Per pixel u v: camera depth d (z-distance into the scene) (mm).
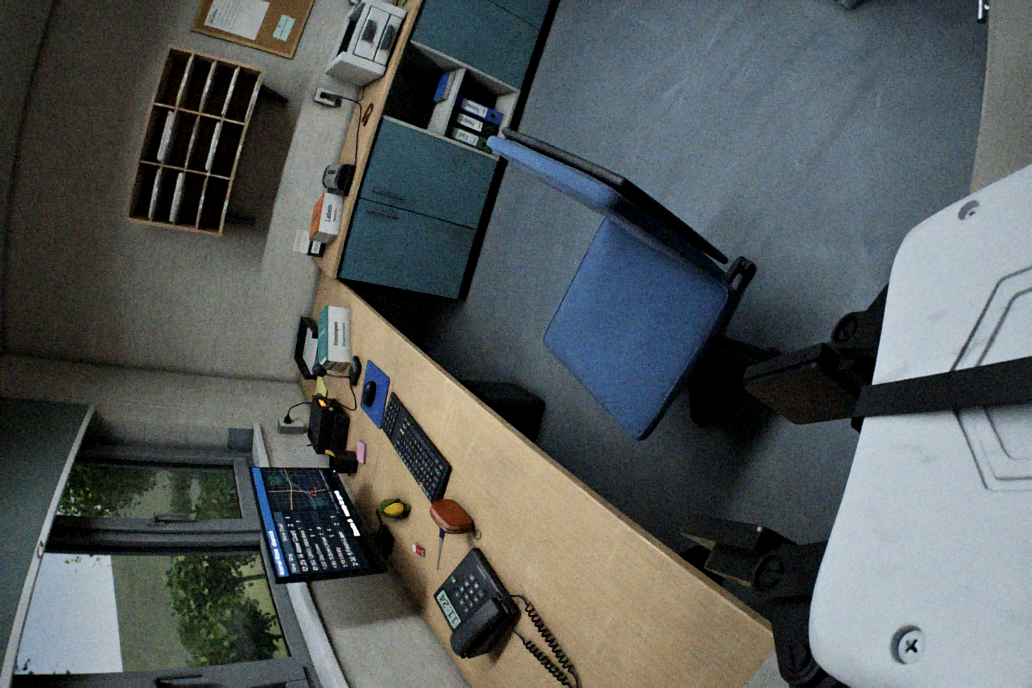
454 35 1980
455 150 2217
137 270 1857
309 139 2177
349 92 2202
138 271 1862
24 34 1037
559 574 848
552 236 2098
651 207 722
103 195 1639
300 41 1945
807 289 1194
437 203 2265
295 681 950
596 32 1991
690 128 1553
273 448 1842
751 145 1357
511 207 2371
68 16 1228
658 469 1535
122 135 1603
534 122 2301
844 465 1051
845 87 1090
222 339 2243
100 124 1518
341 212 2070
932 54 864
